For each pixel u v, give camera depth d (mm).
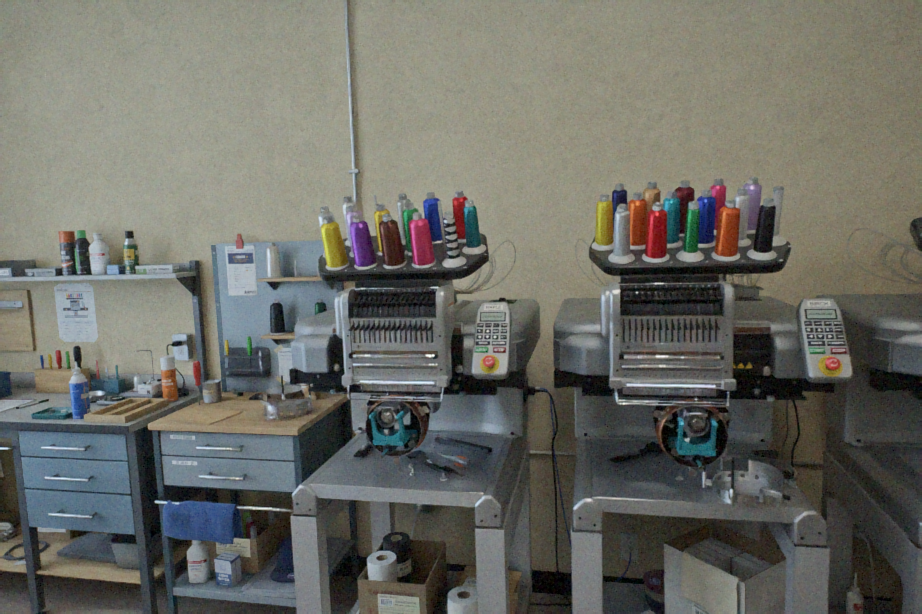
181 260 2854
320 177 2671
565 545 2638
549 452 2586
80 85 2856
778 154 2297
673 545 1970
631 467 1854
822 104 2249
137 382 2848
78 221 2942
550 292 2527
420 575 2419
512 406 2156
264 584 2440
